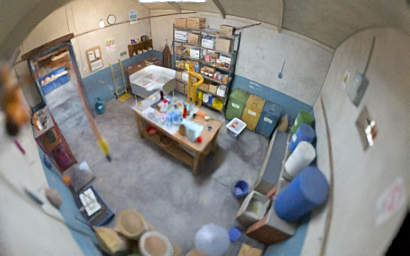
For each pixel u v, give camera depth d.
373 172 0.400
